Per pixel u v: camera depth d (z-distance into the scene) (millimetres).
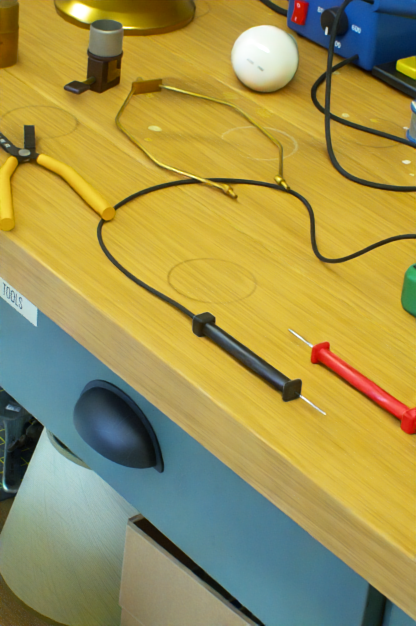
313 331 1196
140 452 1251
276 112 1496
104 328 1199
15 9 1509
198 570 1863
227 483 1194
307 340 1186
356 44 1577
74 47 1581
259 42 1498
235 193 1361
